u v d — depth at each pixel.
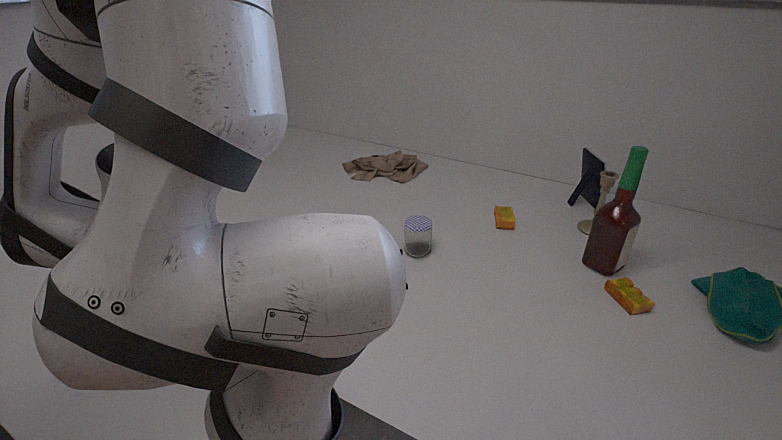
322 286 0.271
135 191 0.242
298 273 0.270
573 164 1.283
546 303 0.851
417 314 0.826
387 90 1.494
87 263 0.248
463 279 0.918
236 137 0.252
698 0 0.958
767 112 0.988
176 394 0.671
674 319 0.809
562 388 0.678
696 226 1.100
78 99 0.402
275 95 0.275
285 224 0.294
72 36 0.369
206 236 0.275
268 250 0.274
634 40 1.058
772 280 0.907
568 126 1.239
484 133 1.384
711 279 0.865
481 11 1.212
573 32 1.119
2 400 0.659
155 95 0.235
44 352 0.244
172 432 0.615
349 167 1.426
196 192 0.256
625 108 1.140
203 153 0.243
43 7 0.360
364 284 0.282
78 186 1.243
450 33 1.287
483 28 1.231
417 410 0.646
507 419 0.632
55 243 0.485
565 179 1.318
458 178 1.356
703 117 1.059
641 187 1.214
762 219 1.095
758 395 0.661
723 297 0.836
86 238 0.258
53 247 0.487
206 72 0.238
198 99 0.238
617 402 0.655
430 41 1.331
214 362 0.266
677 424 0.621
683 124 1.088
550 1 1.112
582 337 0.772
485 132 1.381
